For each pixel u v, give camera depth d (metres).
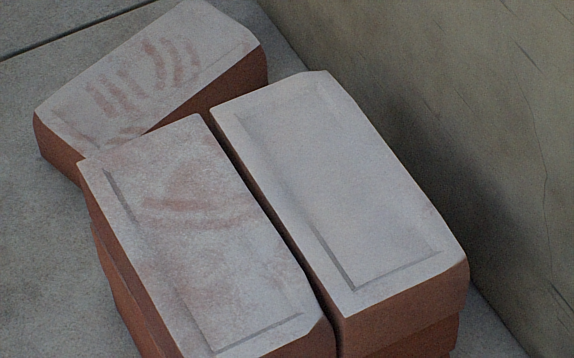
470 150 1.040
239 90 1.289
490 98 0.966
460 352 1.115
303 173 0.972
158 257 0.925
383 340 0.938
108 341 1.135
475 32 0.943
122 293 1.024
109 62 1.261
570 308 0.985
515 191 0.992
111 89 1.243
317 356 0.907
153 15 1.412
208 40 1.282
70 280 1.180
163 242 0.934
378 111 1.199
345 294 0.894
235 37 1.279
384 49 1.122
